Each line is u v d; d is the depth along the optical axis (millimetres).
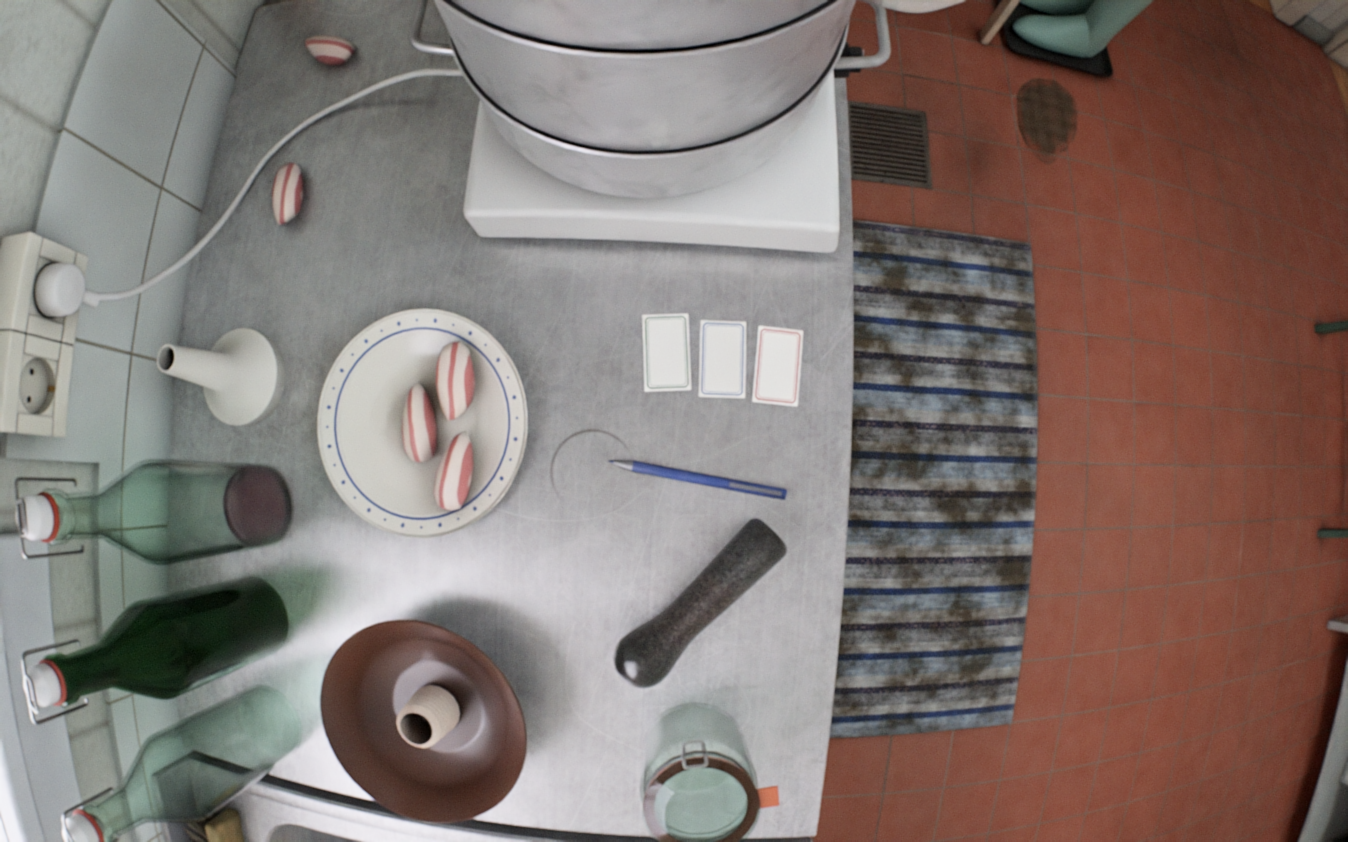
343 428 545
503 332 565
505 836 526
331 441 541
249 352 534
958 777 1374
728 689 542
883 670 1392
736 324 566
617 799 532
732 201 503
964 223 1482
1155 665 1392
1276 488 1431
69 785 344
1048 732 1381
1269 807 1339
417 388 535
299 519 551
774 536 515
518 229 534
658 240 551
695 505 554
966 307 1459
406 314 547
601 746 537
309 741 534
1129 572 1414
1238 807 1344
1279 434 1444
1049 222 1486
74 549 418
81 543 428
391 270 570
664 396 561
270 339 560
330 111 578
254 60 590
